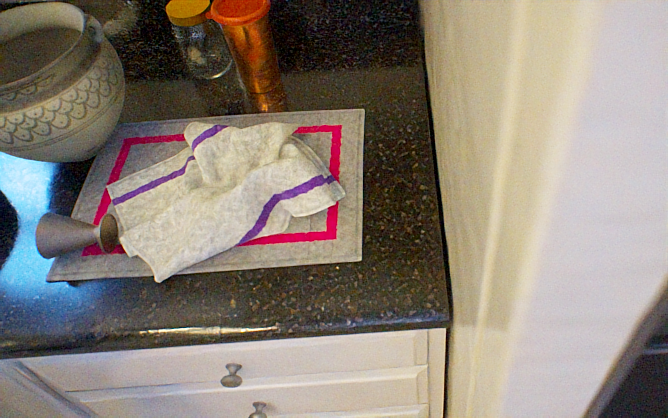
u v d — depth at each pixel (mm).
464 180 514
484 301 448
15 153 785
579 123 194
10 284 766
